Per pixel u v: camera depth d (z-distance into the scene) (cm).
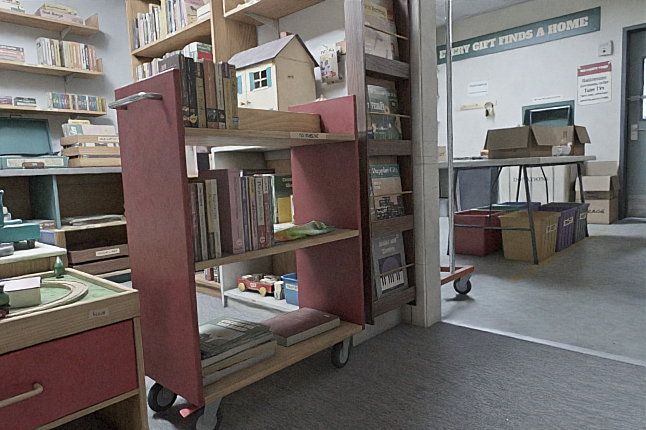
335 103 163.6
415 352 174.9
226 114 120.1
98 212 346.4
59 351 101.9
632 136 512.6
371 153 173.2
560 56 540.2
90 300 106.9
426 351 175.4
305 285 184.4
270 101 207.9
